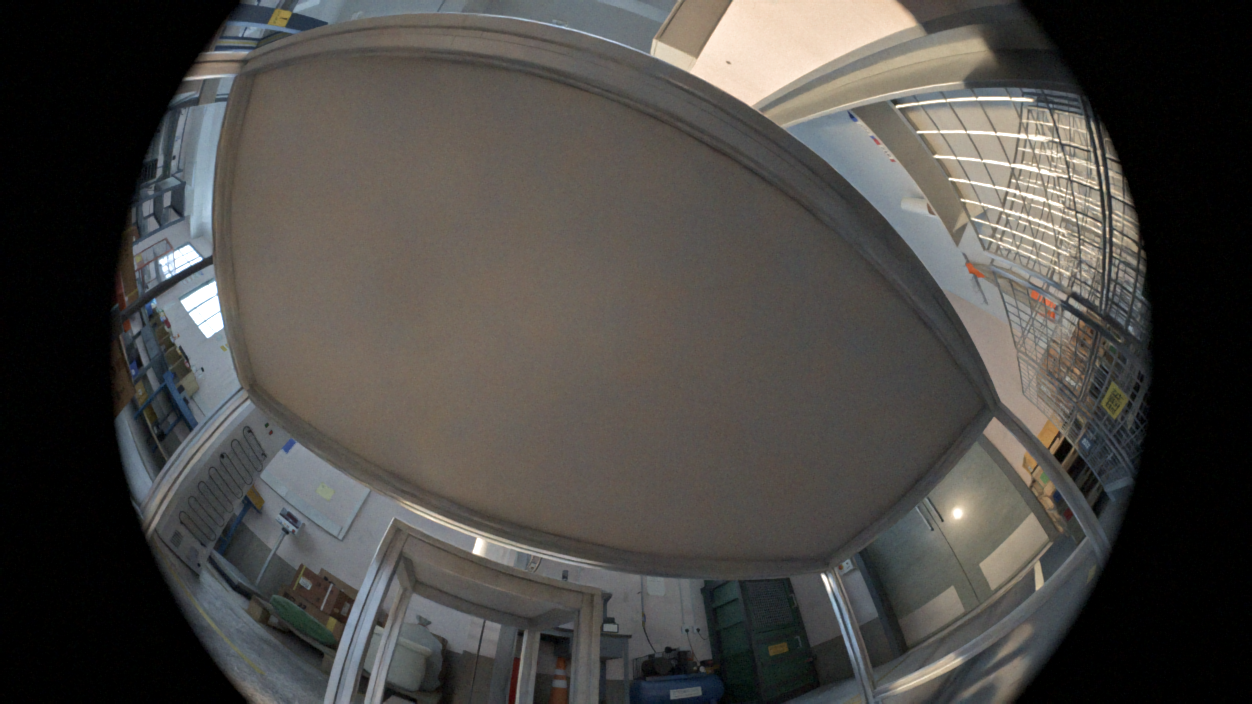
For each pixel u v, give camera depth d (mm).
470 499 459
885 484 501
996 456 1096
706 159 231
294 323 286
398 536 371
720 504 467
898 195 1380
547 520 483
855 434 403
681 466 411
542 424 368
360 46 113
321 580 800
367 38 110
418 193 231
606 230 261
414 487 446
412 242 254
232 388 1421
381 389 343
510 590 412
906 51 137
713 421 371
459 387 340
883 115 716
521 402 351
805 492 471
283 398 360
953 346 284
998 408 370
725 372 336
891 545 1775
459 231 254
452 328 303
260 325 281
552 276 280
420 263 266
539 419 364
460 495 455
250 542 753
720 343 318
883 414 387
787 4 157
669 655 1847
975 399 400
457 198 238
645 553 554
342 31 93
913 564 1459
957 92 367
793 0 146
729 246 269
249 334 287
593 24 1762
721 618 2229
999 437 1134
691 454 400
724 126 186
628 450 392
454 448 394
